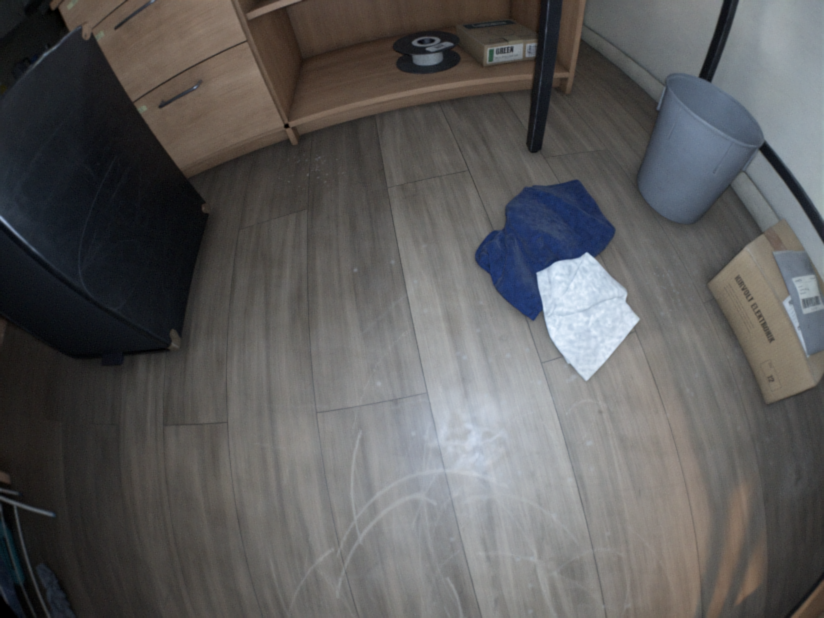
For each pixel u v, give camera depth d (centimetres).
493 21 89.2
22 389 51.5
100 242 36.9
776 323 36.9
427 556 37.8
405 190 72.6
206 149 75.7
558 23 46.8
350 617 32.0
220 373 54.7
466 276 60.7
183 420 49.9
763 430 37.6
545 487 41.7
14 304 28.5
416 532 40.0
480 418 48.2
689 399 44.5
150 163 50.6
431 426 48.3
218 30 50.3
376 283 61.6
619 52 94.6
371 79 86.3
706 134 42.1
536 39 80.3
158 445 47.0
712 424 41.3
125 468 43.5
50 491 34.5
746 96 51.3
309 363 54.8
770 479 32.0
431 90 81.9
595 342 50.6
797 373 31.9
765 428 37.7
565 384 49.4
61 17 92.4
